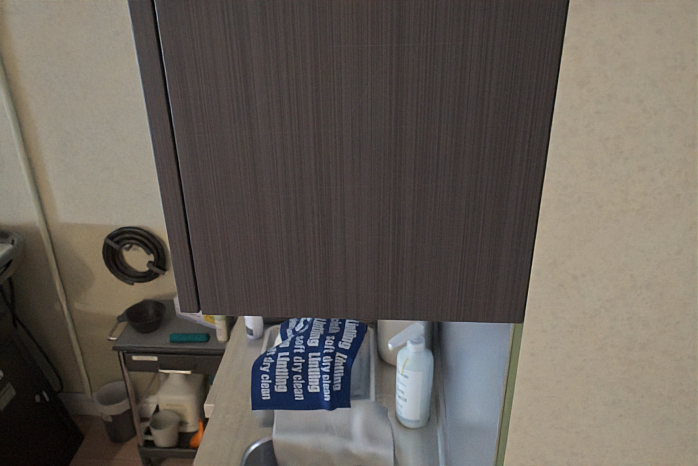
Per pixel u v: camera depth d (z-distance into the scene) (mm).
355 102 459
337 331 1271
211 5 434
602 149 464
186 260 534
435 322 1467
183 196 510
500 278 522
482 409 742
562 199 484
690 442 593
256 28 439
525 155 471
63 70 1877
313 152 480
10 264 1898
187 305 556
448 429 1151
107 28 1811
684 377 557
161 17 439
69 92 1908
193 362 1965
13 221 2136
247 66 452
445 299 535
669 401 571
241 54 448
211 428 1240
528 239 504
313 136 474
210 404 1322
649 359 551
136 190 2051
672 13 417
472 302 535
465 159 475
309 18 434
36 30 1826
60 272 2223
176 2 434
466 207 494
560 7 420
